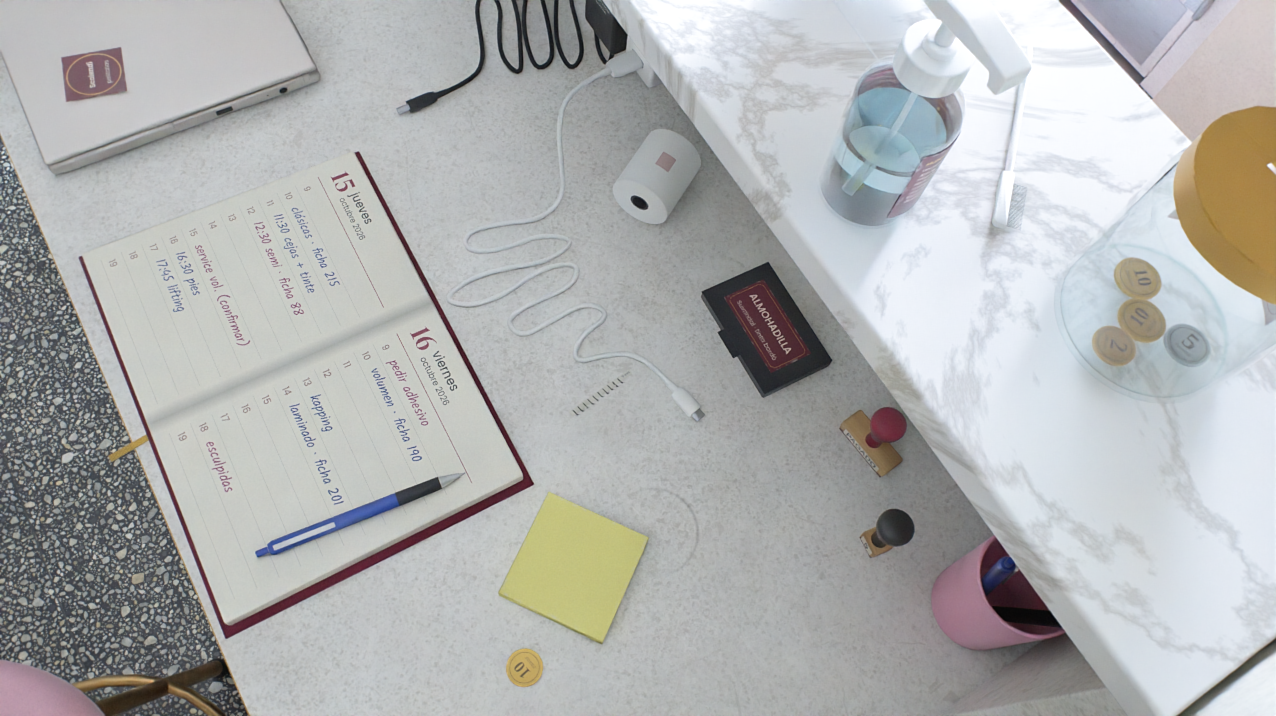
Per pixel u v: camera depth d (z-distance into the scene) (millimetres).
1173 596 430
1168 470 454
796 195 499
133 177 754
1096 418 462
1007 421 457
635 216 775
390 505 645
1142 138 534
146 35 782
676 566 667
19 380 1500
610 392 715
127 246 715
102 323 703
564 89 824
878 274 484
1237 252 365
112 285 701
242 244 724
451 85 816
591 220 774
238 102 775
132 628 1368
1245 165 381
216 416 668
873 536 668
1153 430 462
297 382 683
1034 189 514
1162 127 539
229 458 657
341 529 644
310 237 731
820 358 729
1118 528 440
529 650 634
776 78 529
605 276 754
